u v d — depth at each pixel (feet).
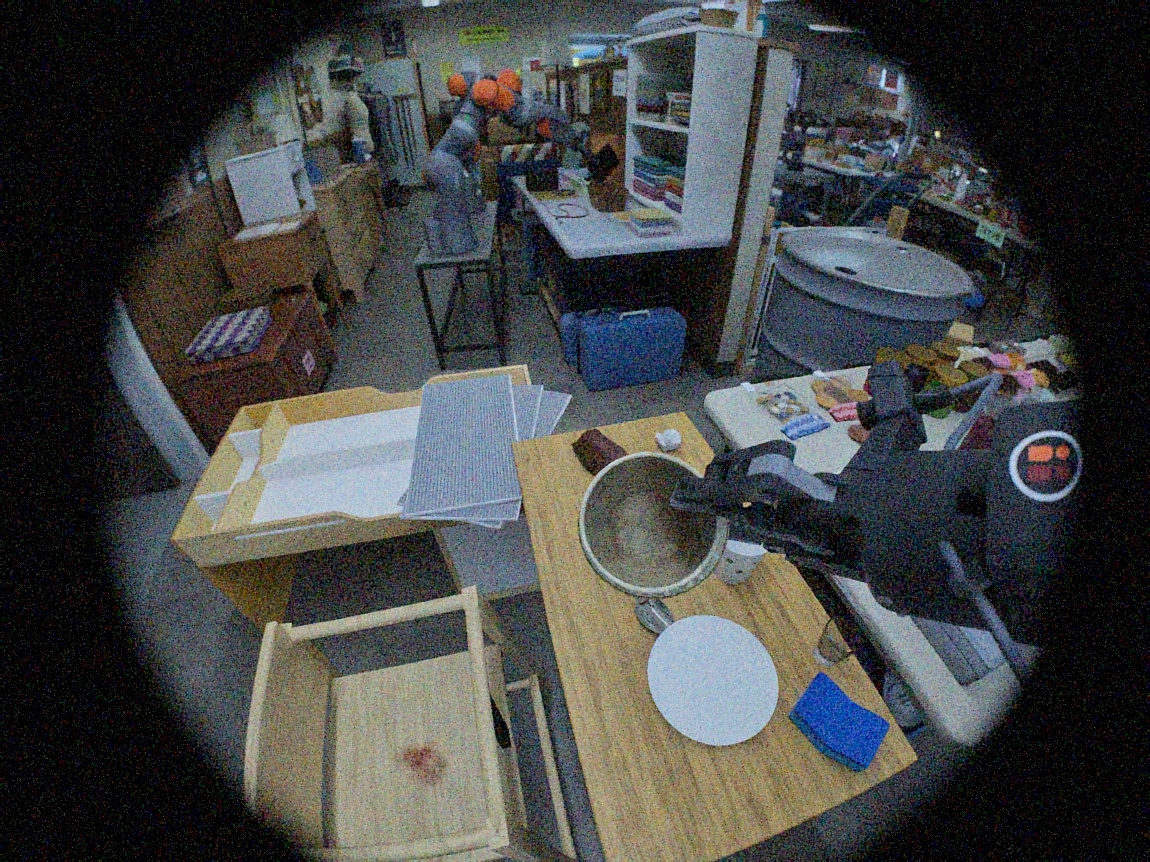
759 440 2.720
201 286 6.204
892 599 0.553
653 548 1.126
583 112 11.273
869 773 1.402
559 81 13.320
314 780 1.734
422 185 22.974
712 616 1.875
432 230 6.713
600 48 21.896
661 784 1.433
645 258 9.567
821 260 4.385
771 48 4.482
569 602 1.984
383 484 3.828
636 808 1.378
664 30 5.225
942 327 3.949
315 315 7.447
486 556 4.011
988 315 10.120
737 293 6.662
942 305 3.737
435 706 2.279
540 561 2.150
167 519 5.293
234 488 3.357
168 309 5.310
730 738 1.513
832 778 1.406
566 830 2.435
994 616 0.387
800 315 4.441
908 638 1.727
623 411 6.981
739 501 0.699
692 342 8.130
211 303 6.476
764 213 5.901
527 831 1.598
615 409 7.024
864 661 3.919
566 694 1.682
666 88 5.823
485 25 19.810
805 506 0.631
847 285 3.897
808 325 4.395
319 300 9.013
